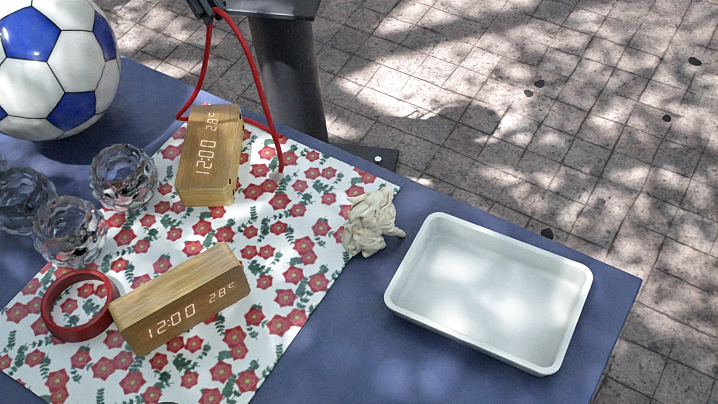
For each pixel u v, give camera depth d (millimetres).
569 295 848
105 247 930
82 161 1024
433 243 902
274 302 867
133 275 902
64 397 811
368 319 849
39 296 892
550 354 804
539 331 823
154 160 1013
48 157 1033
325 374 811
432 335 831
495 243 872
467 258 886
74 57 895
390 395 792
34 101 888
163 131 1049
